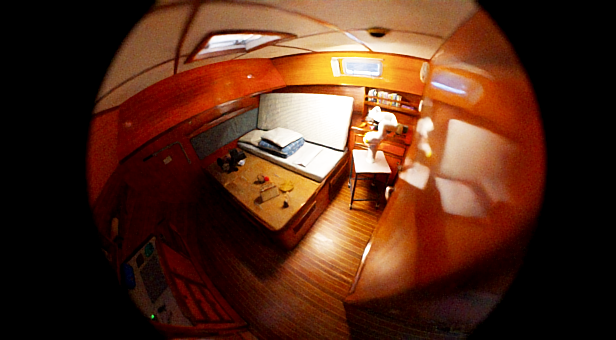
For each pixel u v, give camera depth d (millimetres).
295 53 1464
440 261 158
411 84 1360
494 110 101
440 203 237
